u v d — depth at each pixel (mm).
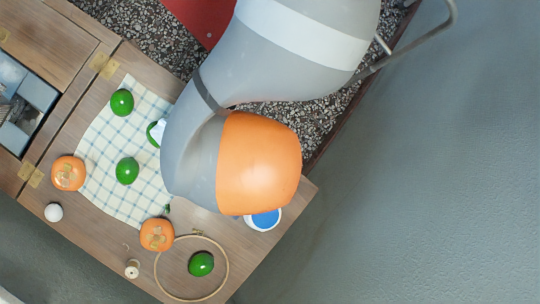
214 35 1416
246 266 795
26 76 716
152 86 727
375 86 1337
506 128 565
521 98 546
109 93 729
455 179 663
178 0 1390
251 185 362
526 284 361
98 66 718
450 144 738
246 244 786
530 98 517
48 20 700
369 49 1427
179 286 803
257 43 280
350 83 1332
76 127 741
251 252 789
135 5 1406
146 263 793
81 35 707
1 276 596
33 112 729
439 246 608
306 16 243
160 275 799
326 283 898
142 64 719
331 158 1346
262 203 371
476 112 690
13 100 711
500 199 506
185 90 363
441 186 699
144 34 1428
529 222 413
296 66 271
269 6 258
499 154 559
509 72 614
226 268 794
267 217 737
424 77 1011
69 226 779
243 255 790
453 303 491
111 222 777
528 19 585
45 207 772
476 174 604
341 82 288
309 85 282
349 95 1465
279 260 1217
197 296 808
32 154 751
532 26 564
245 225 778
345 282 829
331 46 254
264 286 1188
